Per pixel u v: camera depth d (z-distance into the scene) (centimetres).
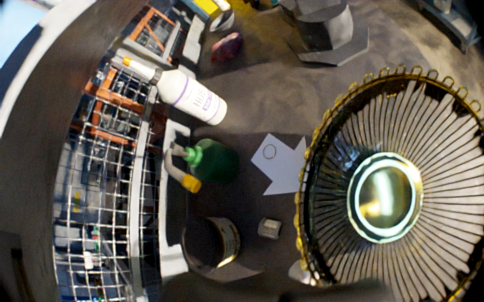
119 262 52.4
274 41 37.8
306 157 12.9
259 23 44.7
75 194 285.8
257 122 34.6
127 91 362.8
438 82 5.6
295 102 29.7
